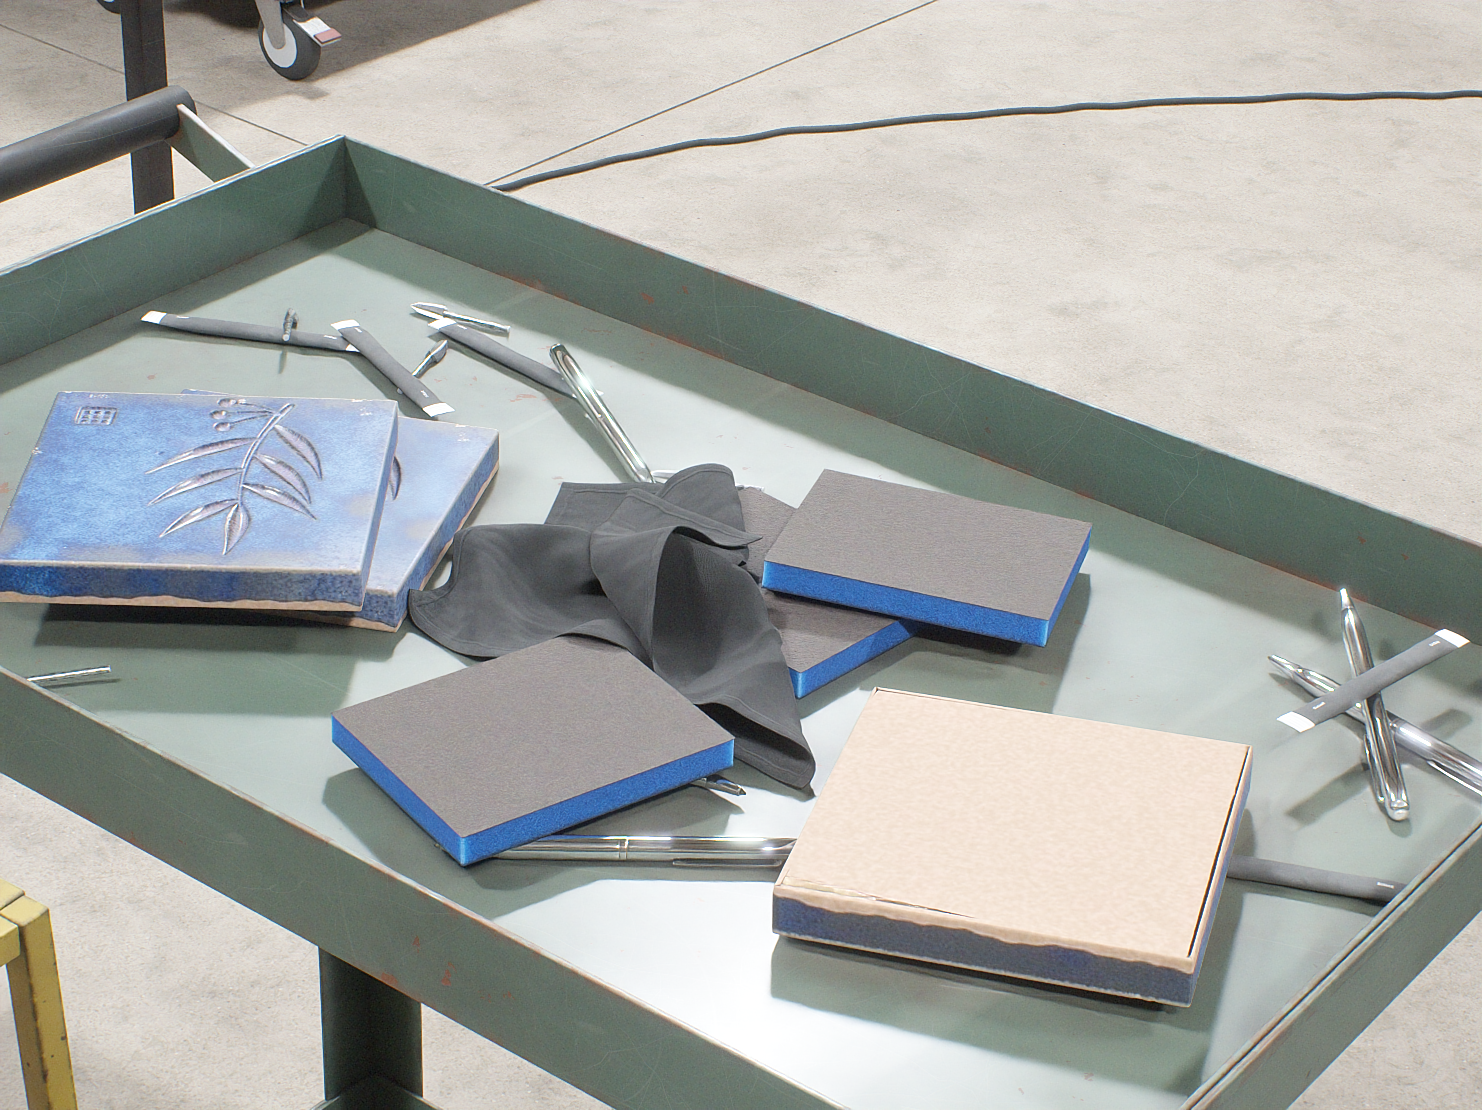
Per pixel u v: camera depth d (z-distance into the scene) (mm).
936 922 1083
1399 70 4173
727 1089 993
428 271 1586
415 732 1178
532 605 1299
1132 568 1349
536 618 1292
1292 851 1169
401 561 1293
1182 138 3939
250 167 1598
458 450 1378
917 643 1289
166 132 1614
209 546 1258
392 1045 1909
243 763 1195
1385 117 4025
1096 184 3801
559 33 4183
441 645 1275
